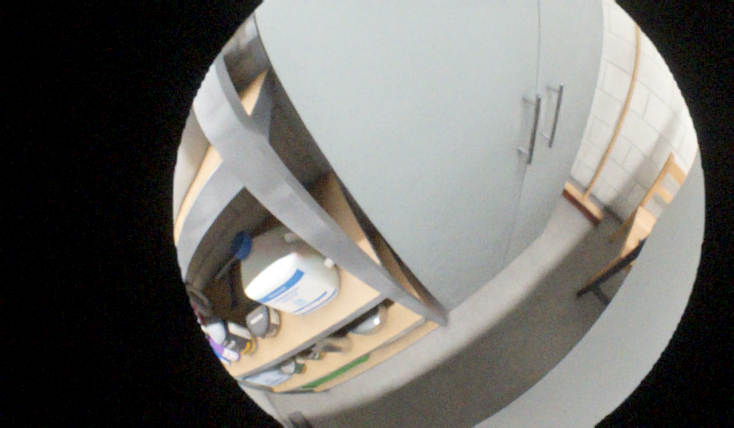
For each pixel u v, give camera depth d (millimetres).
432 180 378
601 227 1344
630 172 1063
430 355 1121
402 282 864
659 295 199
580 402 163
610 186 1284
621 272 1138
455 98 292
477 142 383
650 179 924
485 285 1304
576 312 1094
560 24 285
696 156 215
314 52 152
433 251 553
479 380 996
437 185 395
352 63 184
